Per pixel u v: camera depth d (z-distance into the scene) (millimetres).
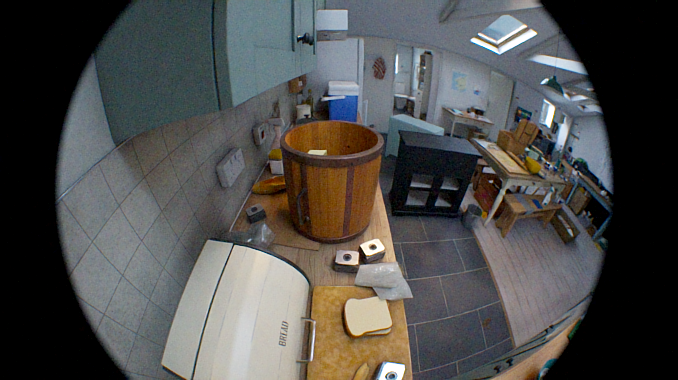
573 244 1273
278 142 1030
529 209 1400
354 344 387
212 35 132
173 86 158
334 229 633
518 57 1876
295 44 396
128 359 119
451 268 1506
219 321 285
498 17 1229
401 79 5802
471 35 1989
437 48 2796
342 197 559
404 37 2701
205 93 170
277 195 894
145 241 288
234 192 758
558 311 731
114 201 203
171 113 179
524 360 215
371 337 400
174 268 377
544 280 1088
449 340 982
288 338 346
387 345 377
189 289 323
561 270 1071
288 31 347
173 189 402
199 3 101
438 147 1581
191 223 478
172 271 367
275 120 964
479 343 880
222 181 645
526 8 472
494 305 1107
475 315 1092
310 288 542
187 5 98
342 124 728
